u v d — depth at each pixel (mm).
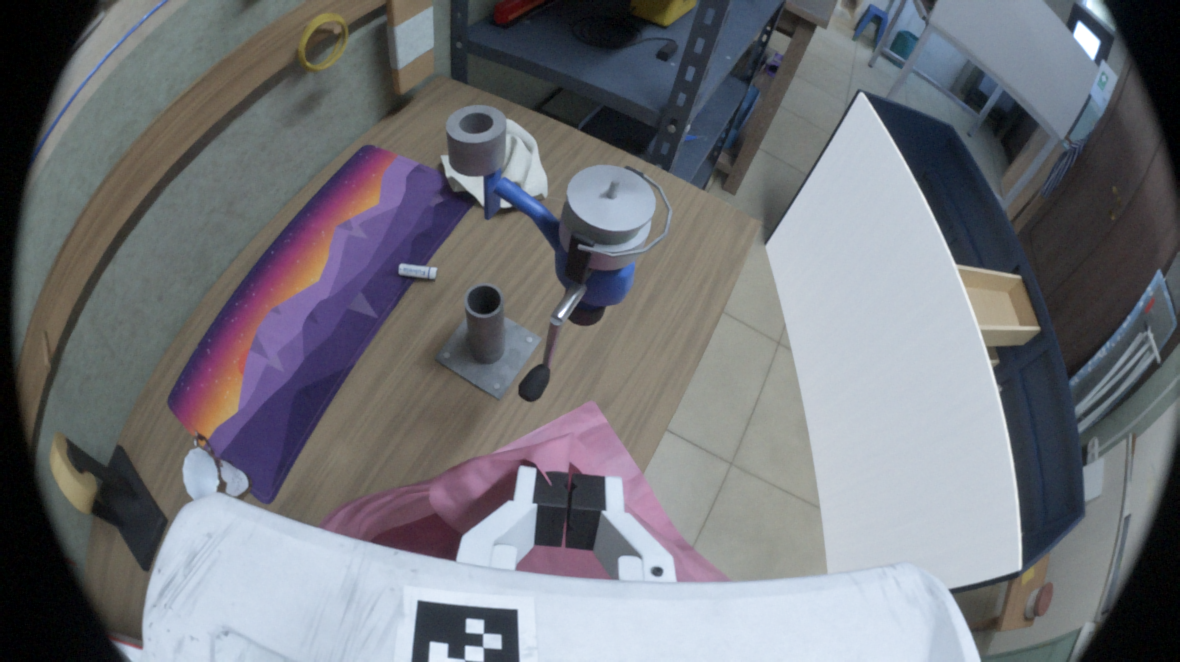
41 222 169
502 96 1092
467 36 771
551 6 879
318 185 658
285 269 579
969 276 1045
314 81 561
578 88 768
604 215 286
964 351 893
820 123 2473
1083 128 1757
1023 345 1063
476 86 968
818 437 1488
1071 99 1390
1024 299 1056
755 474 1455
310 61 530
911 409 1065
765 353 1675
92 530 293
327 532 94
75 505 193
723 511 1384
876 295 1237
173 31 276
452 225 653
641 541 119
